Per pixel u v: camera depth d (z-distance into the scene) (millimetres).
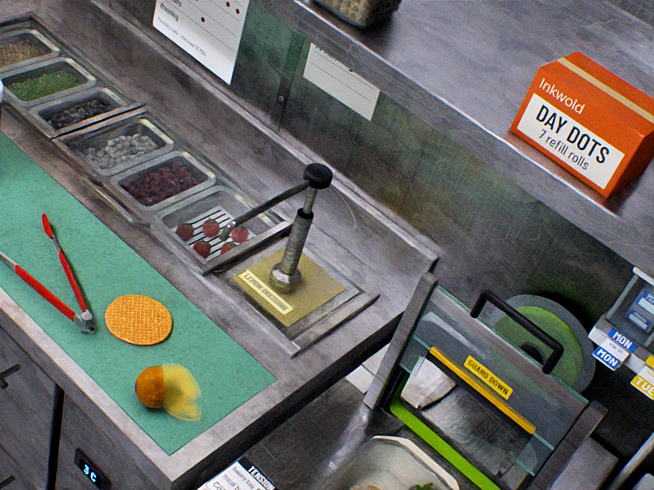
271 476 1190
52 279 1343
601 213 847
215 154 1662
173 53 1683
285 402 1304
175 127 1648
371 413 1309
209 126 1669
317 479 1204
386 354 1246
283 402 1297
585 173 860
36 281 1301
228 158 1663
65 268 1343
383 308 1476
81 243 1412
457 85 943
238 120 1610
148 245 1446
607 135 830
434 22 1036
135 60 1736
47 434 1428
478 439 1324
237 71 1589
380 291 1504
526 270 1349
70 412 1366
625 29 1096
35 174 1501
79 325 1279
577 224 869
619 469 1382
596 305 1293
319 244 1551
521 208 1312
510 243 1349
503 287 1390
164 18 1657
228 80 1610
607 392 1340
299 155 1554
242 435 1248
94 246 1414
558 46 1072
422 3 1064
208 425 1224
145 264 1414
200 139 1684
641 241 832
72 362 1243
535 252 1326
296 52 1477
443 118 923
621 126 817
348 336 1410
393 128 1409
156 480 1176
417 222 1453
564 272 1306
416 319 1184
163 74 1697
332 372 1391
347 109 1456
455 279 1448
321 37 987
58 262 1371
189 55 1656
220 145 1670
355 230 1526
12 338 1377
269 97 1562
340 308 1445
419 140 1385
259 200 1561
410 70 941
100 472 1377
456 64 975
